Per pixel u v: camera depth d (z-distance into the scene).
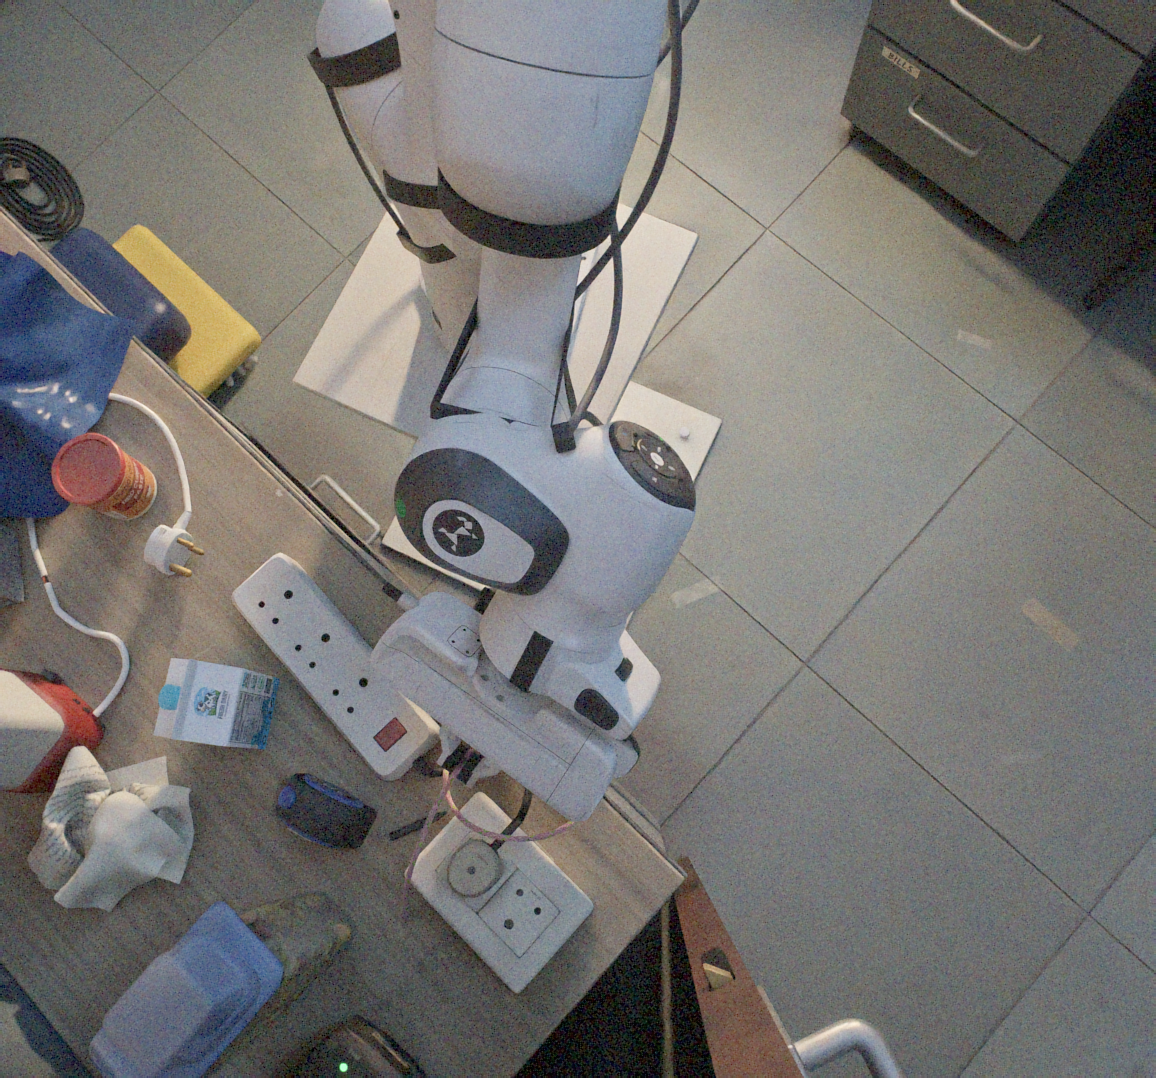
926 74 1.611
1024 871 1.578
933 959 1.559
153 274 1.829
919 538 1.711
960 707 1.643
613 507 0.592
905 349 1.790
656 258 1.117
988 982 1.546
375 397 1.105
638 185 1.905
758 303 1.832
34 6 2.112
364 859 0.833
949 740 1.632
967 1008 1.540
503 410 0.633
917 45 1.578
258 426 1.853
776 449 1.766
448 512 0.596
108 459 0.855
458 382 0.678
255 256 1.935
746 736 1.658
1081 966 1.541
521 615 0.652
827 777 1.633
